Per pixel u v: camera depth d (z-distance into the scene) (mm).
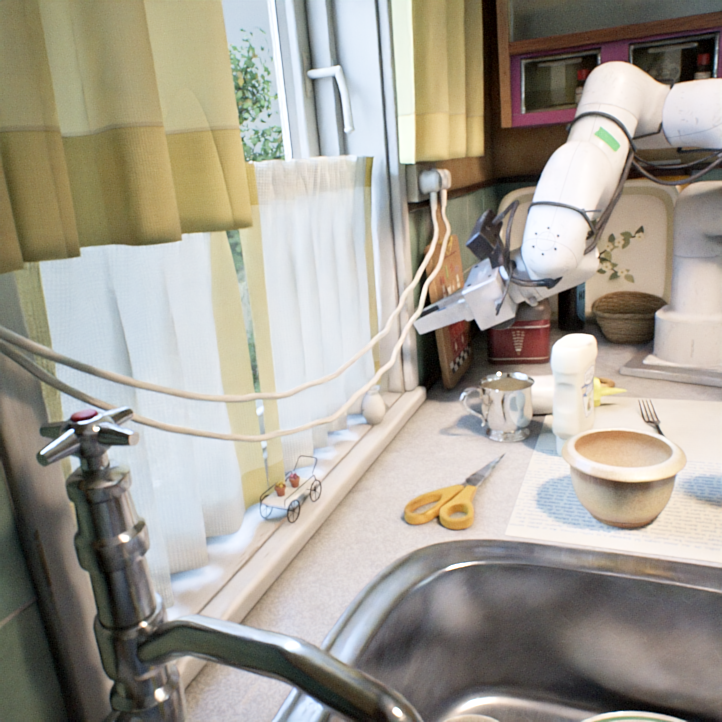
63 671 415
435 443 905
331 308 835
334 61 906
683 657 588
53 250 298
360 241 918
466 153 989
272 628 569
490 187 1552
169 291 554
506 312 881
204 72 360
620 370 1103
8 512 378
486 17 1483
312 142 928
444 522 696
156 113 317
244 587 588
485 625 644
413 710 261
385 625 565
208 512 643
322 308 834
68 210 300
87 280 470
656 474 622
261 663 294
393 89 909
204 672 525
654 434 695
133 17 303
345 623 565
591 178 799
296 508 721
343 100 893
